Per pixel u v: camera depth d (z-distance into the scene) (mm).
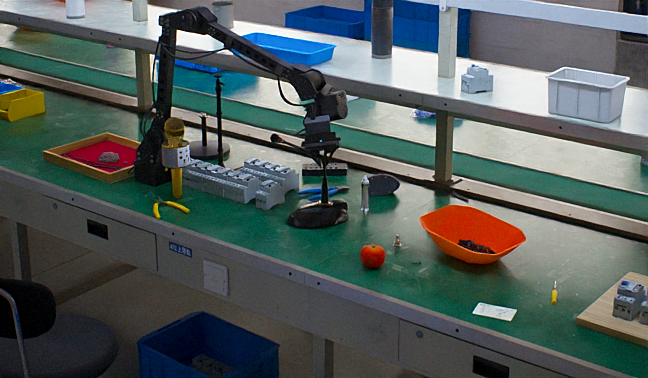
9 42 4879
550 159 3355
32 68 4408
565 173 3228
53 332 2716
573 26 6414
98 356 2607
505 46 6728
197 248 2761
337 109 2744
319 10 7349
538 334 2238
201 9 2896
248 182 2944
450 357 2336
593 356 2150
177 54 3374
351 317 2490
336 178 3158
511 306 2363
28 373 2453
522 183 3138
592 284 2477
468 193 3035
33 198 3156
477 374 2301
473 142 3514
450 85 2934
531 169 3253
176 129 2905
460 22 6536
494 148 3456
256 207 2922
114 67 4442
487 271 2540
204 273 2756
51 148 3296
